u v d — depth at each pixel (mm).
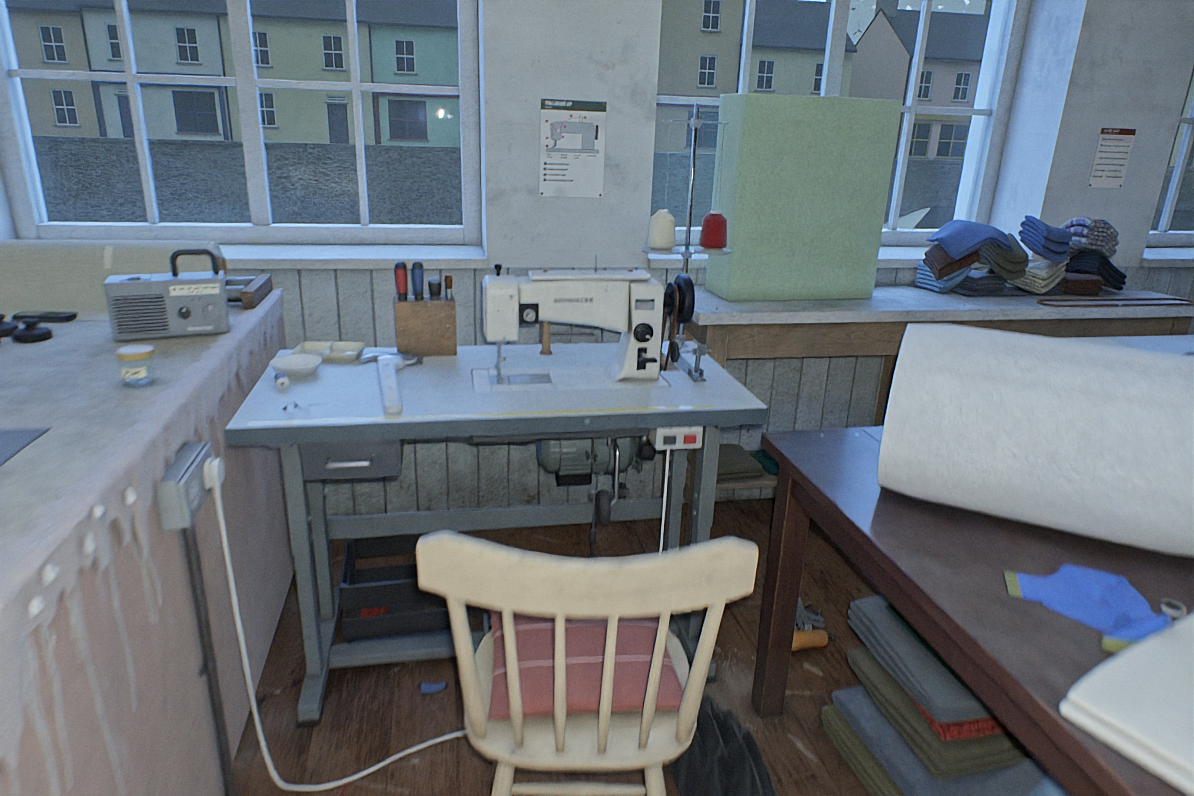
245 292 2051
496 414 1666
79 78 2411
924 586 1175
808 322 2364
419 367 1964
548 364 2023
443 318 2030
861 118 2360
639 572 989
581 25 2364
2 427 1261
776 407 2932
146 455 1227
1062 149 2803
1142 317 2632
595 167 2510
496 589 1007
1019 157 2967
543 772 1733
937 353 1315
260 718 1860
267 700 1918
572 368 1997
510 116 2411
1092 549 1297
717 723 1728
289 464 1735
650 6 2383
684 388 1873
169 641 1336
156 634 1279
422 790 1676
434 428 1627
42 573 906
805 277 2492
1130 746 861
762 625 1876
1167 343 2446
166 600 1329
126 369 1446
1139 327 2643
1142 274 3045
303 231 2661
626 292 1840
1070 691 962
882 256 2832
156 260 2041
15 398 1388
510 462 2799
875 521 1367
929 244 3125
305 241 2673
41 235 2515
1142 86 2780
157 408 1356
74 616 1005
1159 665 972
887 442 1331
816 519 1597
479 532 2733
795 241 2442
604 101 2449
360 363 1980
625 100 2460
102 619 1086
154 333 1770
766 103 2274
